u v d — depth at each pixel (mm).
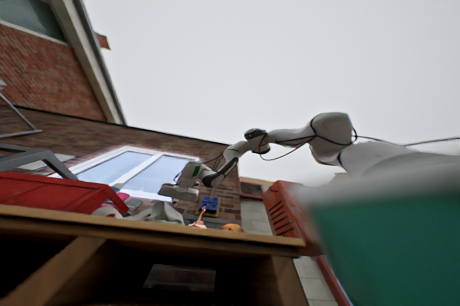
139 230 244
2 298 201
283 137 487
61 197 292
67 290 174
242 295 313
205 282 622
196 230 252
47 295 153
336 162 295
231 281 406
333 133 309
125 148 1717
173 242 235
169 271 633
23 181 315
